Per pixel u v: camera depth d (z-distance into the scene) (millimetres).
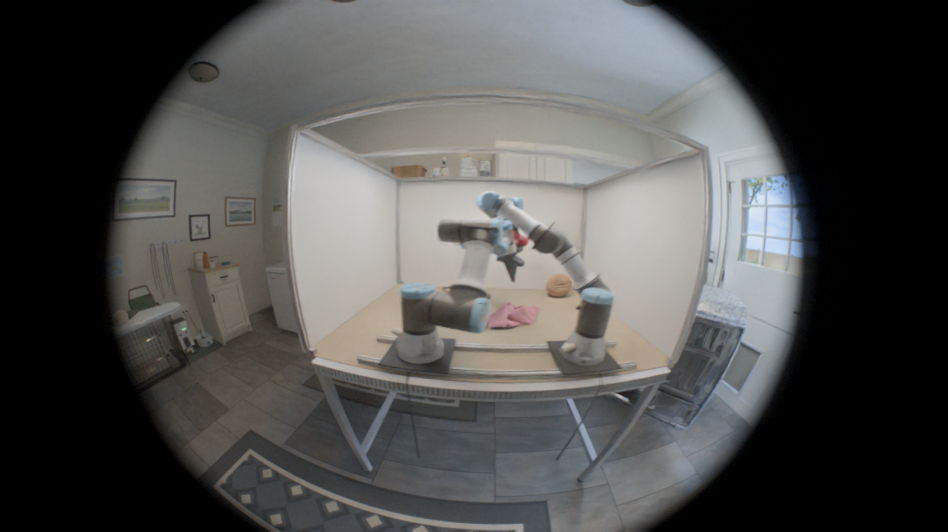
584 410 1150
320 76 1350
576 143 1921
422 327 527
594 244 1089
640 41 638
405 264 1369
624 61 932
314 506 429
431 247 1331
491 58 1316
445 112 2018
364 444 755
